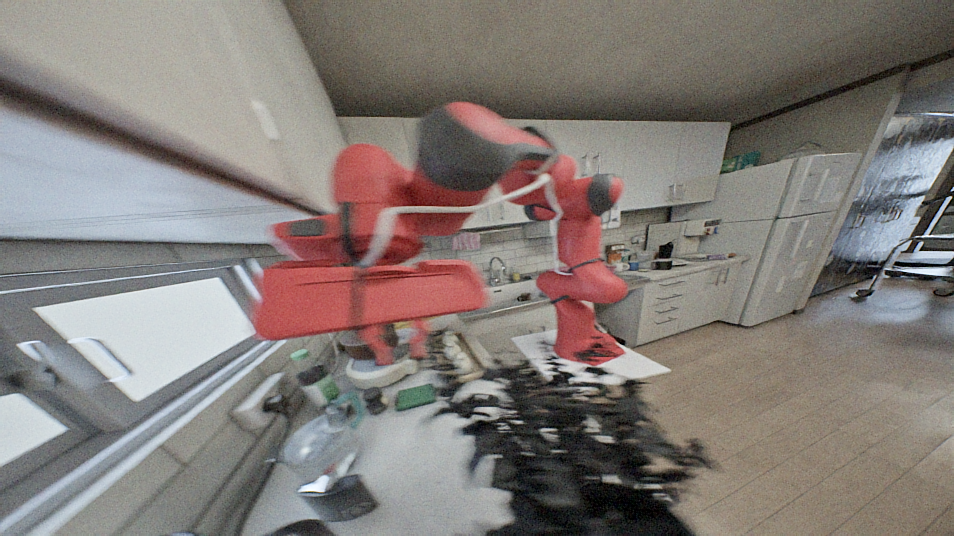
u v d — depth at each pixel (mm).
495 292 1584
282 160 213
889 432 865
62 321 274
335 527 298
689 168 1477
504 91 1015
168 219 218
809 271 1664
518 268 1703
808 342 1457
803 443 865
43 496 212
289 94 303
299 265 179
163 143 106
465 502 308
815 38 925
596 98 1167
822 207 1431
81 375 270
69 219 179
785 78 1204
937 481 708
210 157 124
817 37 921
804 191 1318
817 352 1354
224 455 354
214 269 501
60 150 89
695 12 733
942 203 2797
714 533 656
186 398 349
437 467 361
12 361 249
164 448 285
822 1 752
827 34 911
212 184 144
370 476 360
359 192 196
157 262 343
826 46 984
